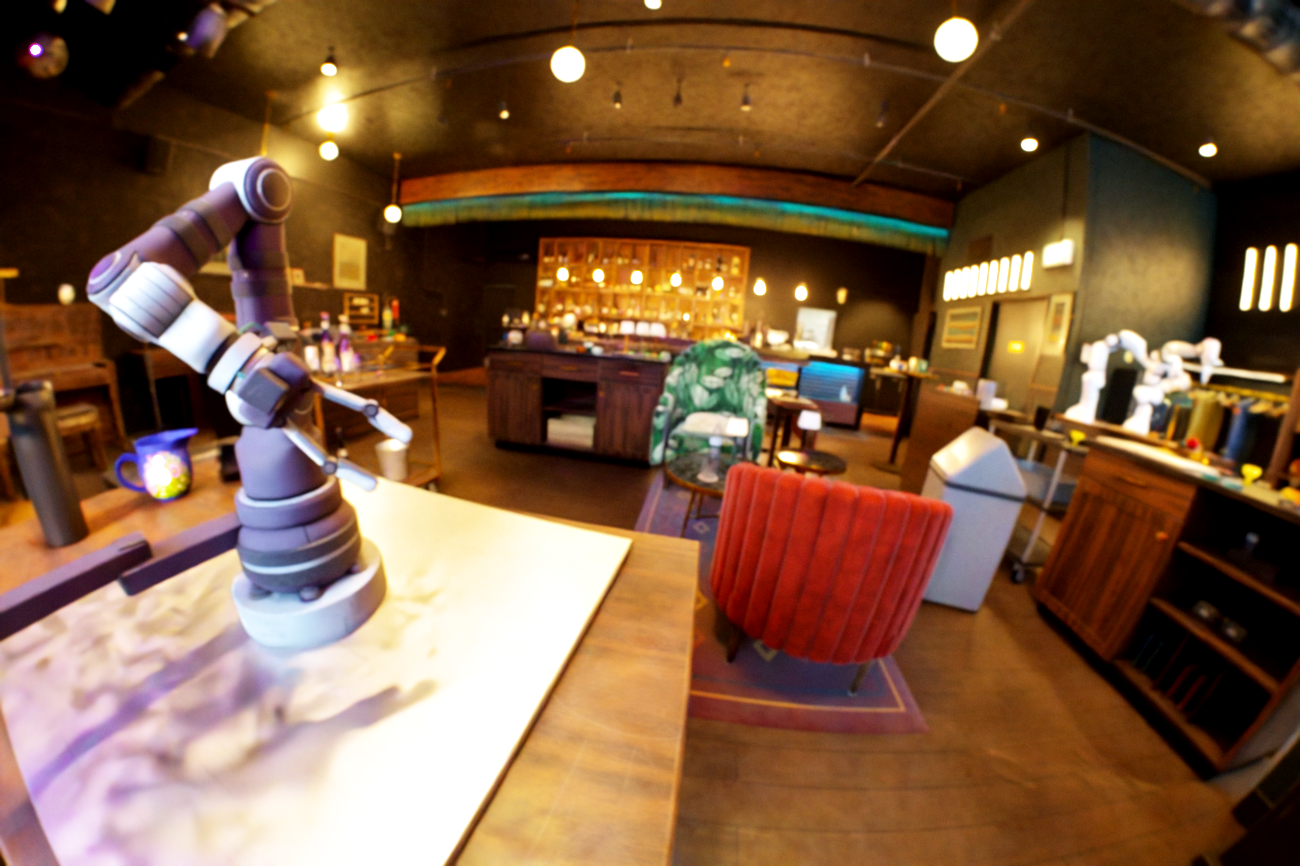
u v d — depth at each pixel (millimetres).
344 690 266
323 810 169
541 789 234
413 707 269
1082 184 2199
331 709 245
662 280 7552
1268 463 1508
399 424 282
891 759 844
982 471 1372
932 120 2721
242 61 1928
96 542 331
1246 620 639
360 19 1869
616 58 2628
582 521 2162
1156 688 763
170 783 138
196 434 2647
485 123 3739
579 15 2114
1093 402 2139
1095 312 2407
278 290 273
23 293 1272
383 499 623
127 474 986
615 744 281
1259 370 1604
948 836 608
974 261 3891
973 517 1416
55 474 285
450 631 364
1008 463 1316
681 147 4256
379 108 3166
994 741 842
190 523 448
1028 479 1716
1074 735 789
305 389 227
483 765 234
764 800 761
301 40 1918
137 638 227
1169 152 1715
